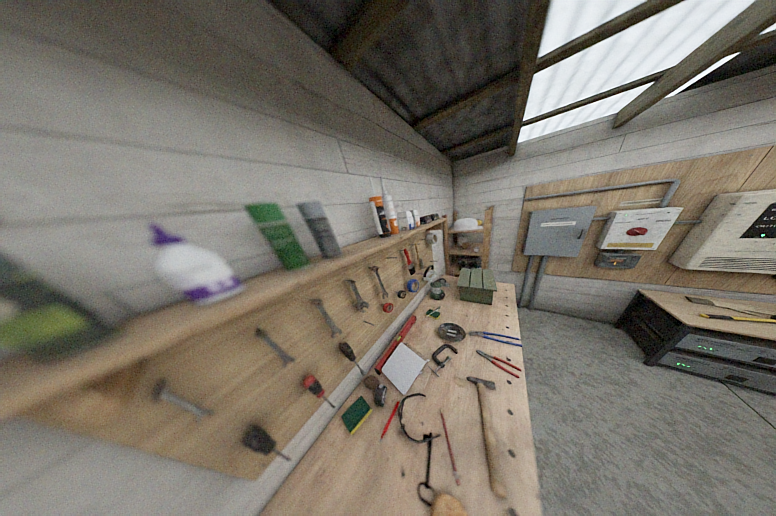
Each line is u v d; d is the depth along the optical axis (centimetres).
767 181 83.5
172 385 27.0
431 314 105.6
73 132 20.1
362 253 43.0
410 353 71.4
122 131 22.6
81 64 20.1
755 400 92.3
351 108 54.2
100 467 23.6
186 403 26.0
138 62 23.1
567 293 162.0
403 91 66.1
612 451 82.5
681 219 103.2
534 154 125.5
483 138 113.3
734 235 88.6
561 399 105.6
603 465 78.9
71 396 15.0
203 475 32.7
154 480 27.7
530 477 41.2
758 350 86.0
